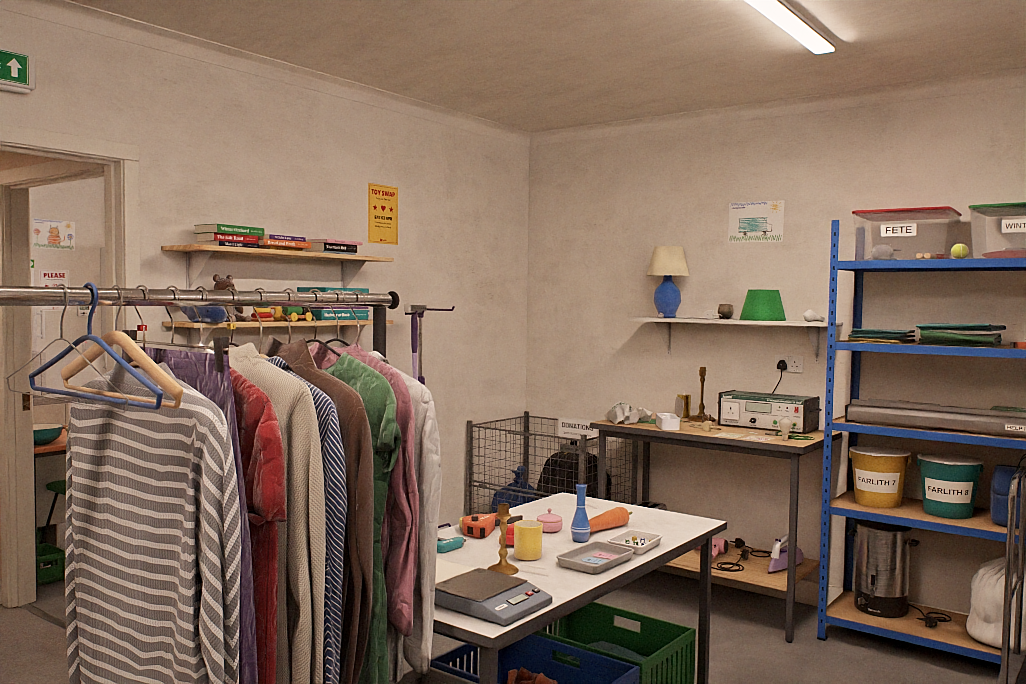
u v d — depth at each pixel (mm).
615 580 2232
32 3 2918
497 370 5116
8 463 4071
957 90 3827
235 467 1420
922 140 3929
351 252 3913
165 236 3368
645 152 4793
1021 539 3295
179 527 1448
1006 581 3015
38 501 4982
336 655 1613
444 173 4661
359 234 4185
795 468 3770
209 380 1485
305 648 1531
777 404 4135
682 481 4725
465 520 2620
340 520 1577
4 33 2870
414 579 1752
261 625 1489
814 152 4227
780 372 4370
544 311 5250
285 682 1561
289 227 3846
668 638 2878
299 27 3226
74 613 1638
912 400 3994
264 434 1448
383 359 1850
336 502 1568
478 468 5011
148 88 3285
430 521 1783
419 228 4522
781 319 4199
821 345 4240
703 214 4595
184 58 3399
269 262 3768
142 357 1401
